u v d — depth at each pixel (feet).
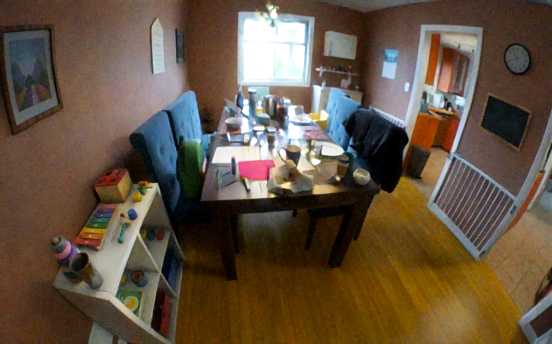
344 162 3.310
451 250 4.713
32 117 1.253
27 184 1.259
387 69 8.305
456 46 8.790
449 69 10.128
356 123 4.780
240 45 9.188
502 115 3.253
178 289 3.782
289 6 8.383
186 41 8.256
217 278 4.254
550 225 4.419
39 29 0.957
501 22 2.250
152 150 3.254
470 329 2.486
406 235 5.443
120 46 3.106
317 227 5.817
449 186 5.634
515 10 1.580
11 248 0.876
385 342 2.871
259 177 3.383
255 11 8.341
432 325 2.931
